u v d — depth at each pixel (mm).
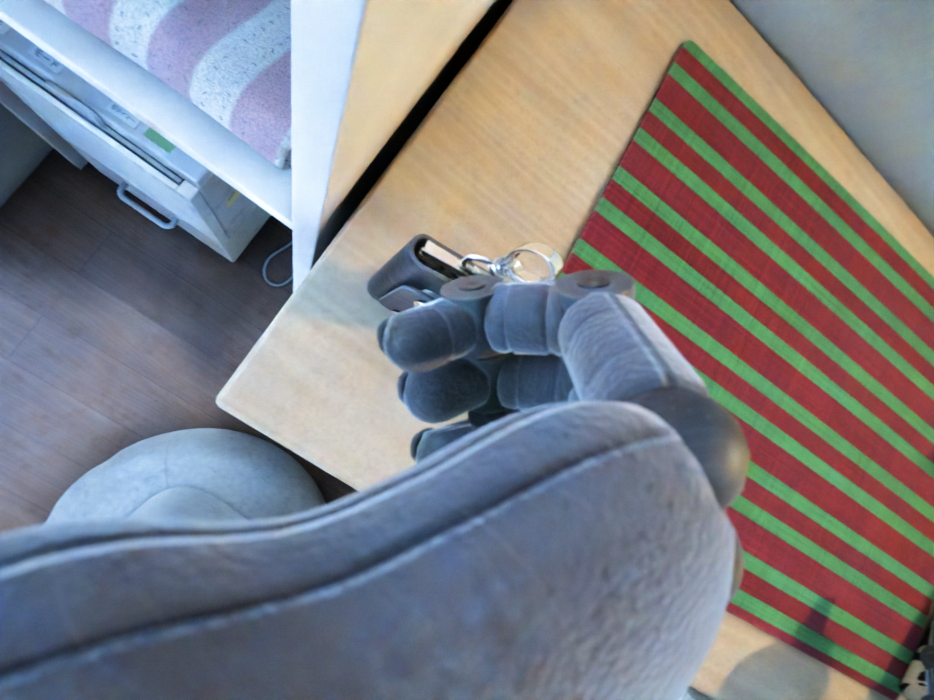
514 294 109
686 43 365
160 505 808
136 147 625
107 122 608
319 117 160
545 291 108
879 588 421
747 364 378
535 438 55
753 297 381
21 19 296
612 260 342
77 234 1028
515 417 60
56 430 1013
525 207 326
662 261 355
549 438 55
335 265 289
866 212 421
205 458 943
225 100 299
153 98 318
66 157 967
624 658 51
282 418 279
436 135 308
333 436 287
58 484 1012
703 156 368
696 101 367
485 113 318
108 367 1043
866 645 416
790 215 394
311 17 115
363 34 112
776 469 386
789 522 390
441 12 182
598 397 77
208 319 1103
